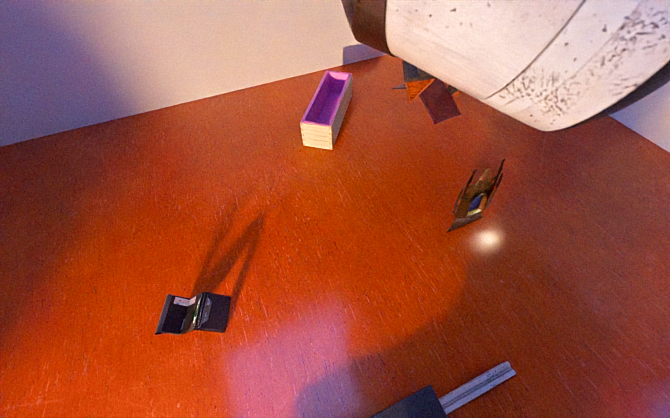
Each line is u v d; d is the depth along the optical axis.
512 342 0.500
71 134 0.868
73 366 0.491
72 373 0.484
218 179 0.745
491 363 0.481
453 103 0.450
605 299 0.541
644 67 0.121
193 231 0.650
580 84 0.132
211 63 0.899
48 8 0.669
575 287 0.556
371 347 0.499
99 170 0.774
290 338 0.511
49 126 0.852
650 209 0.662
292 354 0.495
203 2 0.776
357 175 0.744
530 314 0.527
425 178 0.733
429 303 0.543
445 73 0.160
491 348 0.495
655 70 0.121
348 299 0.550
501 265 0.586
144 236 0.645
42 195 0.724
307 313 0.536
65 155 0.812
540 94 0.142
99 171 0.771
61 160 0.800
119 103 0.881
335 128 0.795
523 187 0.709
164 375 0.480
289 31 0.919
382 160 0.775
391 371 0.477
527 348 0.494
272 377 0.475
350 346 0.501
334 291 0.560
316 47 0.994
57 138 0.858
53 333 0.524
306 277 0.579
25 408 0.456
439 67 0.157
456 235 0.631
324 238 0.633
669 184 0.705
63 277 0.589
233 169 0.766
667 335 0.501
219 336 0.515
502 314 0.528
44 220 0.677
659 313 0.524
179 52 0.842
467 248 0.611
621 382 0.461
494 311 0.532
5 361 0.497
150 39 0.791
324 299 0.551
